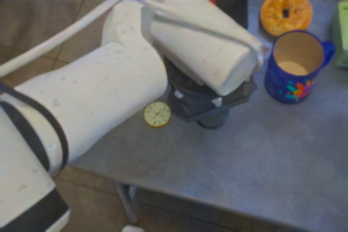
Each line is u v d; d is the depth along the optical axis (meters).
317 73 0.709
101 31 1.716
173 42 0.459
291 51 0.781
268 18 0.821
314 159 0.747
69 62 1.668
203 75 0.453
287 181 0.735
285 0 0.842
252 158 0.752
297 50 0.775
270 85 0.767
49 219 0.295
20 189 0.287
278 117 0.779
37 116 0.337
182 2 0.454
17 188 0.286
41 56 1.683
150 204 1.454
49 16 1.751
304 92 0.754
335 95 0.791
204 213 1.437
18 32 1.727
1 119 0.304
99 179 1.492
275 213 0.715
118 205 1.456
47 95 0.348
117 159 0.759
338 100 0.787
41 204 0.293
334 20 0.813
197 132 0.773
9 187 0.283
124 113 0.393
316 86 0.799
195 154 0.758
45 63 1.670
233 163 0.750
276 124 0.774
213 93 0.528
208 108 0.579
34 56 0.368
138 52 0.400
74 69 0.376
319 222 0.707
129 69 0.390
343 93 0.792
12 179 0.286
